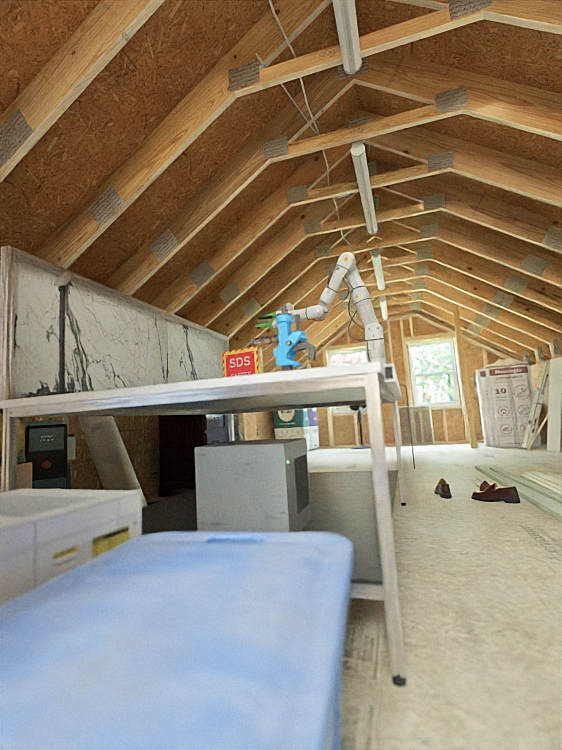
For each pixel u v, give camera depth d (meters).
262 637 0.415
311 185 3.292
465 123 2.802
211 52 2.150
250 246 3.888
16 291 1.434
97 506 0.816
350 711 0.809
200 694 0.333
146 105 2.167
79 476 2.789
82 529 0.778
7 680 0.369
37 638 0.442
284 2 2.129
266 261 4.010
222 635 0.423
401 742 0.725
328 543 0.745
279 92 2.631
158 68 2.052
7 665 0.393
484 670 0.909
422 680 0.888
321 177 3.286
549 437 4.906
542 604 1.190
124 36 1.648
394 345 7.452
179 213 2.921
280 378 1.021
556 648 0.973
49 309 1.563
